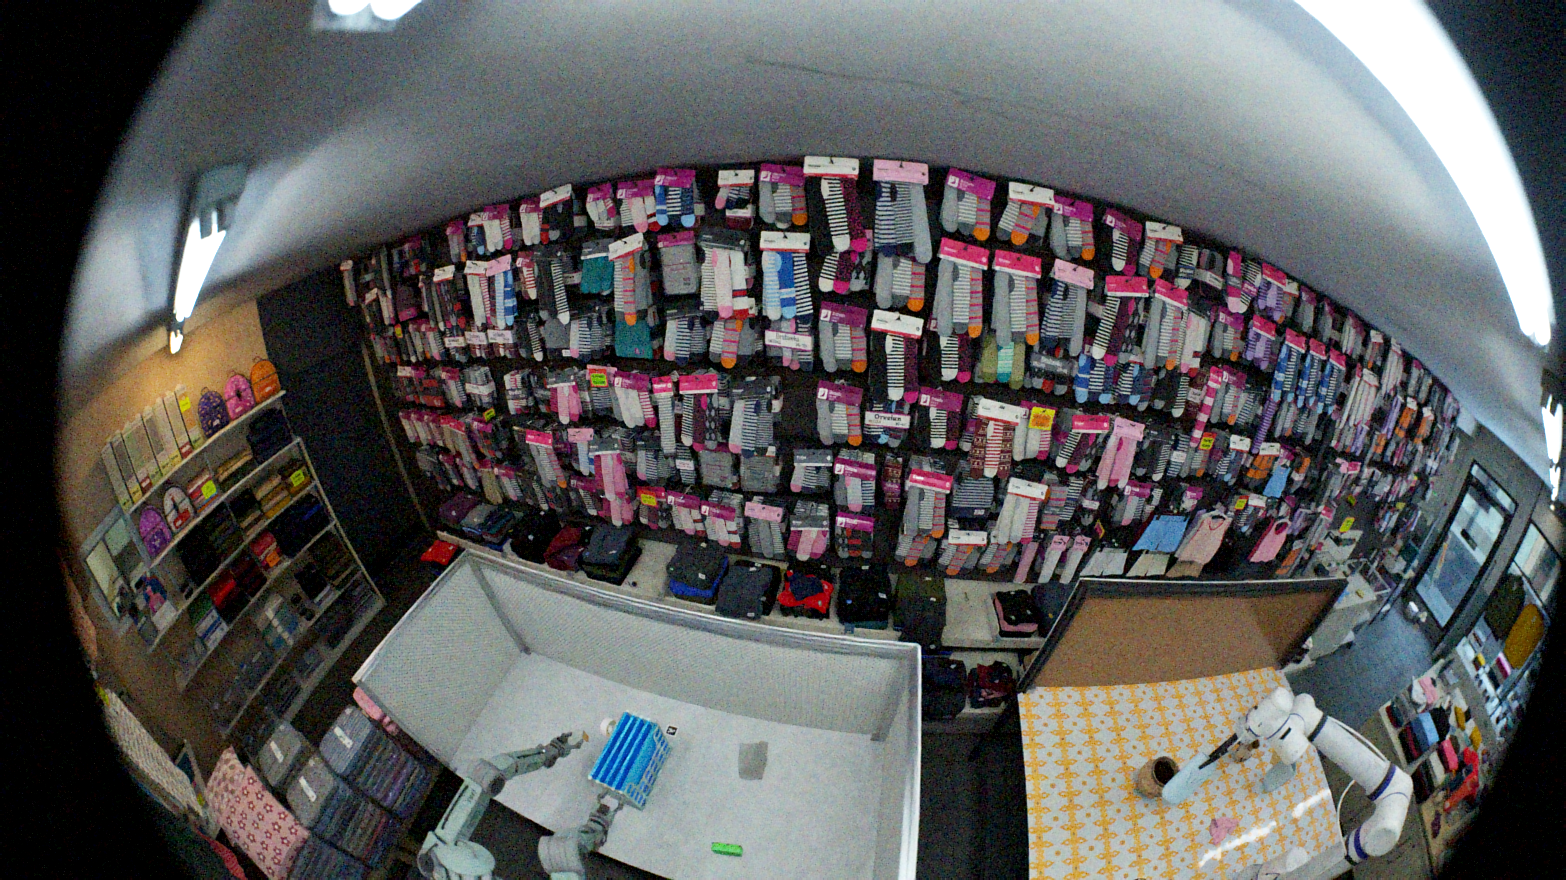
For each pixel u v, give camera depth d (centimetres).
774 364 190.2
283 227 45.7
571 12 24.9
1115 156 68.5
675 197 151.1
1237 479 186.6
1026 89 46.9
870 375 172.2
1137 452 180.7
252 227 31.6
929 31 34.6
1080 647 146.7
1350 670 155.3
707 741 150.8
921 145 103.8
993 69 42.5
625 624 142.7
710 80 54.7
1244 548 207.5
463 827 64.1
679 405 202.5
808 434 218.3
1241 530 201.7
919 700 105.7
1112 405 182.9
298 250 77.0
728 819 121.7
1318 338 122.8
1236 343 141.0
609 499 224.3
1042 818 109.0
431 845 54.2
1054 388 174.2
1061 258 151.2
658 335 196.8
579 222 171.3
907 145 106.2
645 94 57.7
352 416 241.5
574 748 127.1
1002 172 126.4
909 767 88.2
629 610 132.7
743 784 135.3
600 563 228.3
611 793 115.7
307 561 184.2
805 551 224.7
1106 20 21.4
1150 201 103.2
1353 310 101.5
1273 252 92.1
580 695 161.1
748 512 223.0
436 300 183.1
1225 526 175.6
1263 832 63.5
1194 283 142.9
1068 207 136.0
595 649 158.1
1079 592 129.0
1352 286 65.7
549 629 159.2
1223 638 132.6
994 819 165.2
